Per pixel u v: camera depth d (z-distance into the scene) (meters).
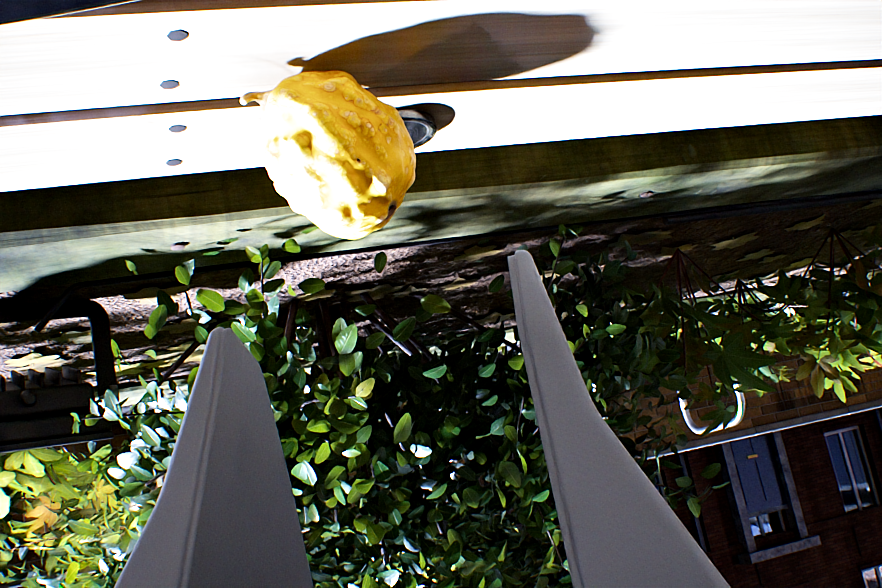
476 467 1.111
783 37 0.477
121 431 5.837
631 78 0.493
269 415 0.144
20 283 0.880
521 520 1.022
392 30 0.391
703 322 1.250
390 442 1.053
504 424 0.974
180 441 0.125
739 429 6.984
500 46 0.425
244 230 0.872
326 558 1.028
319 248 0.975
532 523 1.028
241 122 0.446
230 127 0.449
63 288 0.959
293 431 0.928
